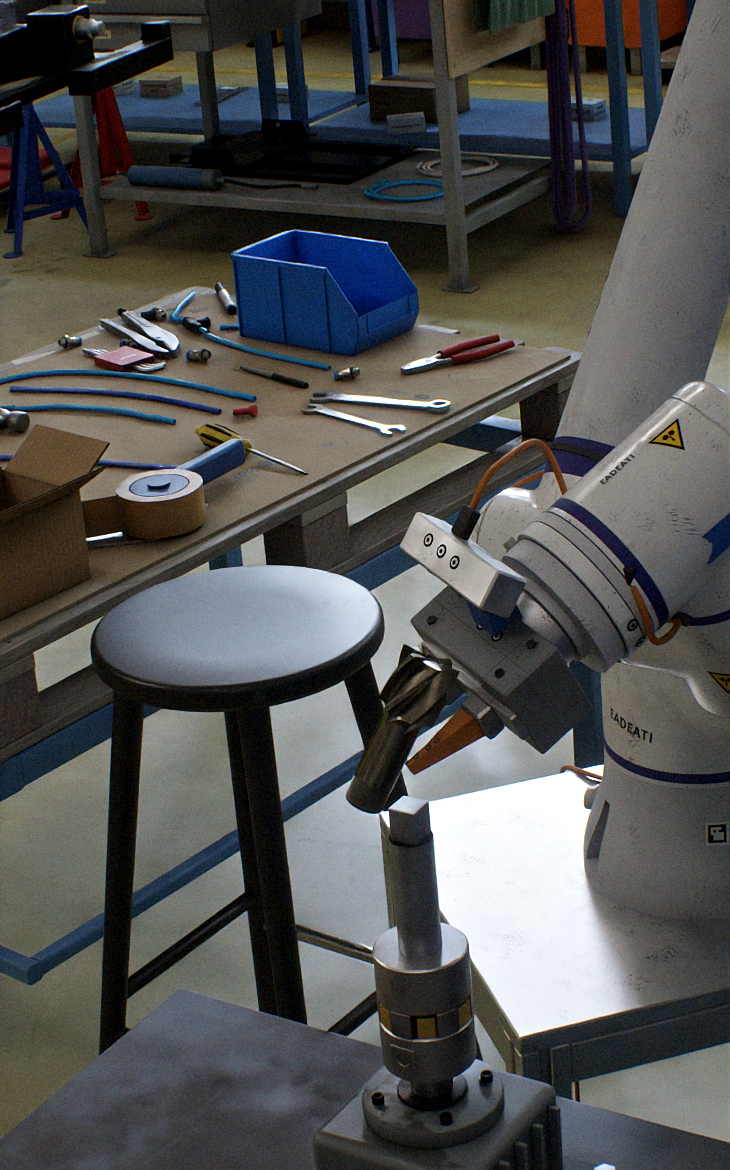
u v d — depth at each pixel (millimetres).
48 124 7870
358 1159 1395
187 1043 1665
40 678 4381
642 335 1647
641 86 8417
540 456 3477
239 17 6549
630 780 1919
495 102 7532
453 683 1491
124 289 6617
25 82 4491
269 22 6669
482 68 8901
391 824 1344
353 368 3481
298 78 7274
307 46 9579
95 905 3631
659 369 1645
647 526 1454
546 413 3510
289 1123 1570
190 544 2978
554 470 1531
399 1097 1413
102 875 3712
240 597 2771
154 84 8054
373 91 7409
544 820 2081
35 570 2834
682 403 1488
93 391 3529
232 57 9508
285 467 3189
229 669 2596
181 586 2809
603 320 1668
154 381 3562
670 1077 3102
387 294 3686
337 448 3237
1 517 2721
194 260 6820
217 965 3450
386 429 3273
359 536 3257
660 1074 3111
